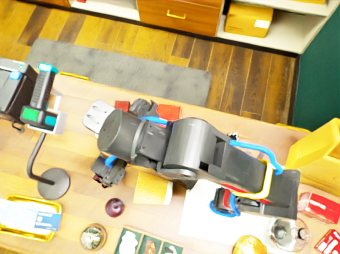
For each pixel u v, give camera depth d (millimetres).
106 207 841
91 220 874
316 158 713
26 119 699
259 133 969
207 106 2042
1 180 920
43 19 2330
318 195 822
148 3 1962
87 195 901
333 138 696
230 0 2047
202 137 324
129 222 871
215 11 1871
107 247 847
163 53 2204
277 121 1997
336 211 806
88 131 976
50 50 2214
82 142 963
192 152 316
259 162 403
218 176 332
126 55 2193
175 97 2063
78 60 2181
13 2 2396
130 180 916
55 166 935
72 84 1042
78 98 1021
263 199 427
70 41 2251
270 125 981
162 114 984
